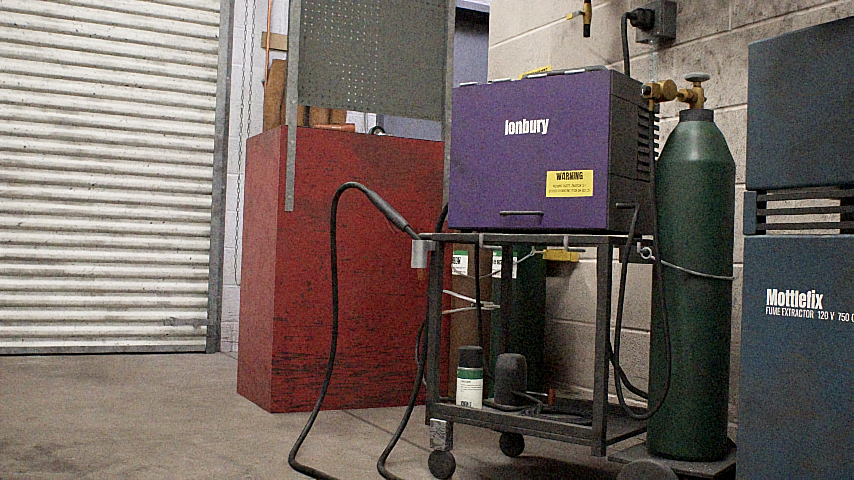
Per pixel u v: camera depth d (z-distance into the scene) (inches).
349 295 119.05
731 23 85.78
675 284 72.66
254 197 124.49
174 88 173.83
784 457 56.60
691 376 71.78
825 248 54.48
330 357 96.02
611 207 74.92
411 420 112.56
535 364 106.55
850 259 52.81
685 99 74.21
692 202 72.15
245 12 176.11
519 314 105.94
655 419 73.78
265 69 183.53
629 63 91.32
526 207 79.51
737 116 84.53
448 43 126.45
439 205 125.68
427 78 126.06
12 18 159.64
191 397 123.50
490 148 82.23
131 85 170.17
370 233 120.53
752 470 58.95
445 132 125.89
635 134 78.81
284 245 114.65
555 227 77.55
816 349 54.76
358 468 86.13
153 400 119.76
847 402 52.55
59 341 164.21
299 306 115.64
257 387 119.41
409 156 123.37
